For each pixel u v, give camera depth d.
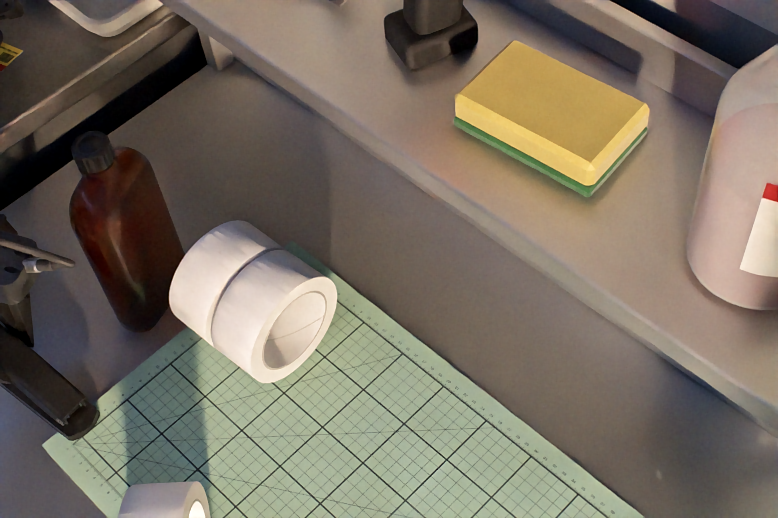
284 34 0.813
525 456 0.923
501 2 0.815
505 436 0.935
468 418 0.948
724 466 0.907
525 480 0.910
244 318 0.911
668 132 0.728
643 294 0.655
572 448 0.927
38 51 1.179
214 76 1.223
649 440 0.926
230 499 0.920
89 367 1.011
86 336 1.031
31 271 0.827
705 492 0.895
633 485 0.904
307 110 1.181
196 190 1.127
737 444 0.918
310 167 1.133
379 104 0.763
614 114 0.701
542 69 0.729
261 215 1.101
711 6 0.715
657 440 0.925
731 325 0.638
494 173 0.719
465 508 0.900
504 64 0.735
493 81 0.726
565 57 0.776
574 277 0.672
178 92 1.212
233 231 0.957
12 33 1.200
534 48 0.784
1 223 0.920
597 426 0.937
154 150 1.164
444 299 1.025
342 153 1.141
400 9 0.786
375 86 0.774
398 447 0.937
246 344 0.912
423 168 0.728
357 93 0.771
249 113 1.185
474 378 0.973
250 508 0.914
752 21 0.697
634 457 0.918
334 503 0.911
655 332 0.644
